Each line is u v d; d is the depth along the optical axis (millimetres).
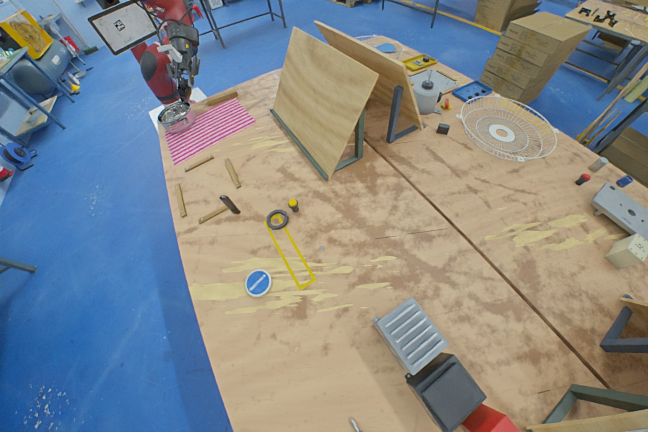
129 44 877
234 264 582
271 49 3178
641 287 458
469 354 433
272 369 445
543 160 703
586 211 586
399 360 402
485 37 3074
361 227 617
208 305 526
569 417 350
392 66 567
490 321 463
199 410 980
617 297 454
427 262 551
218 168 778
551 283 491
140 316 1245
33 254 1528
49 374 1062
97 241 1561
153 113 1270
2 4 2842
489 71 1920
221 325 499
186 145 860
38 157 2270
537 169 684
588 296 464
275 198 689
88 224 1658
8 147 1991
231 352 466
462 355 433
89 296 1323
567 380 383
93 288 1353
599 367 386
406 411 389
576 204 602
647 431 220
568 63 2344
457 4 4030
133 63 3539
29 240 1608
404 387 412
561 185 643
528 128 793
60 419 942
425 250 568
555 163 693
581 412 351
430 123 833
